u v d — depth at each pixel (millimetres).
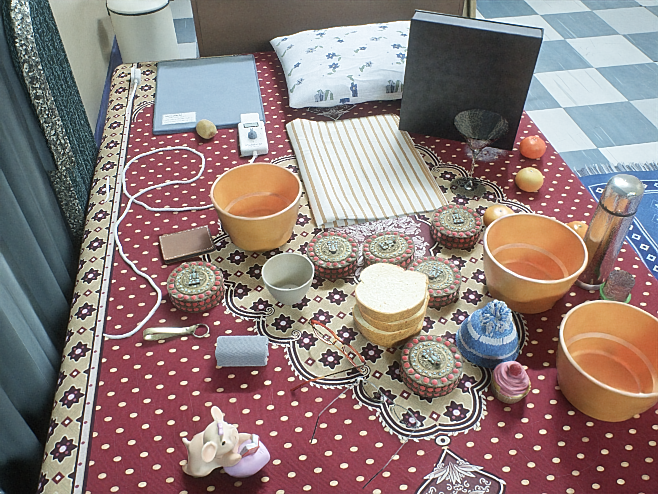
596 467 920
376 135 1577
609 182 1048
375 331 1057
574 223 1253
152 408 997
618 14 3154
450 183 1433
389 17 1991
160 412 992
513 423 974
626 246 1281
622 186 1028
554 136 2325
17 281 1168
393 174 1454
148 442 953
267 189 1336
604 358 1057
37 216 1202
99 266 1237
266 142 1527
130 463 928
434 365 1012
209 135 1554
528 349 1081
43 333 1205
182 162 1500
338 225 1325
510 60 1371
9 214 1107
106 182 1443
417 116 1543
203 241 1271
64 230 1459
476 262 1242
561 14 3157
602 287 1086
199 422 978
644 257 1830
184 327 1121
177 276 1166
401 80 1632
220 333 1109
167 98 1705
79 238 1459
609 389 887
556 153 1532
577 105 2491
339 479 908
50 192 1385
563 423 975
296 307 1156
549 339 1097
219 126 1607
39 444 1036
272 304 1162
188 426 972
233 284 1200
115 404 1002
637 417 981
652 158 2217
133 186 1431
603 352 1063
